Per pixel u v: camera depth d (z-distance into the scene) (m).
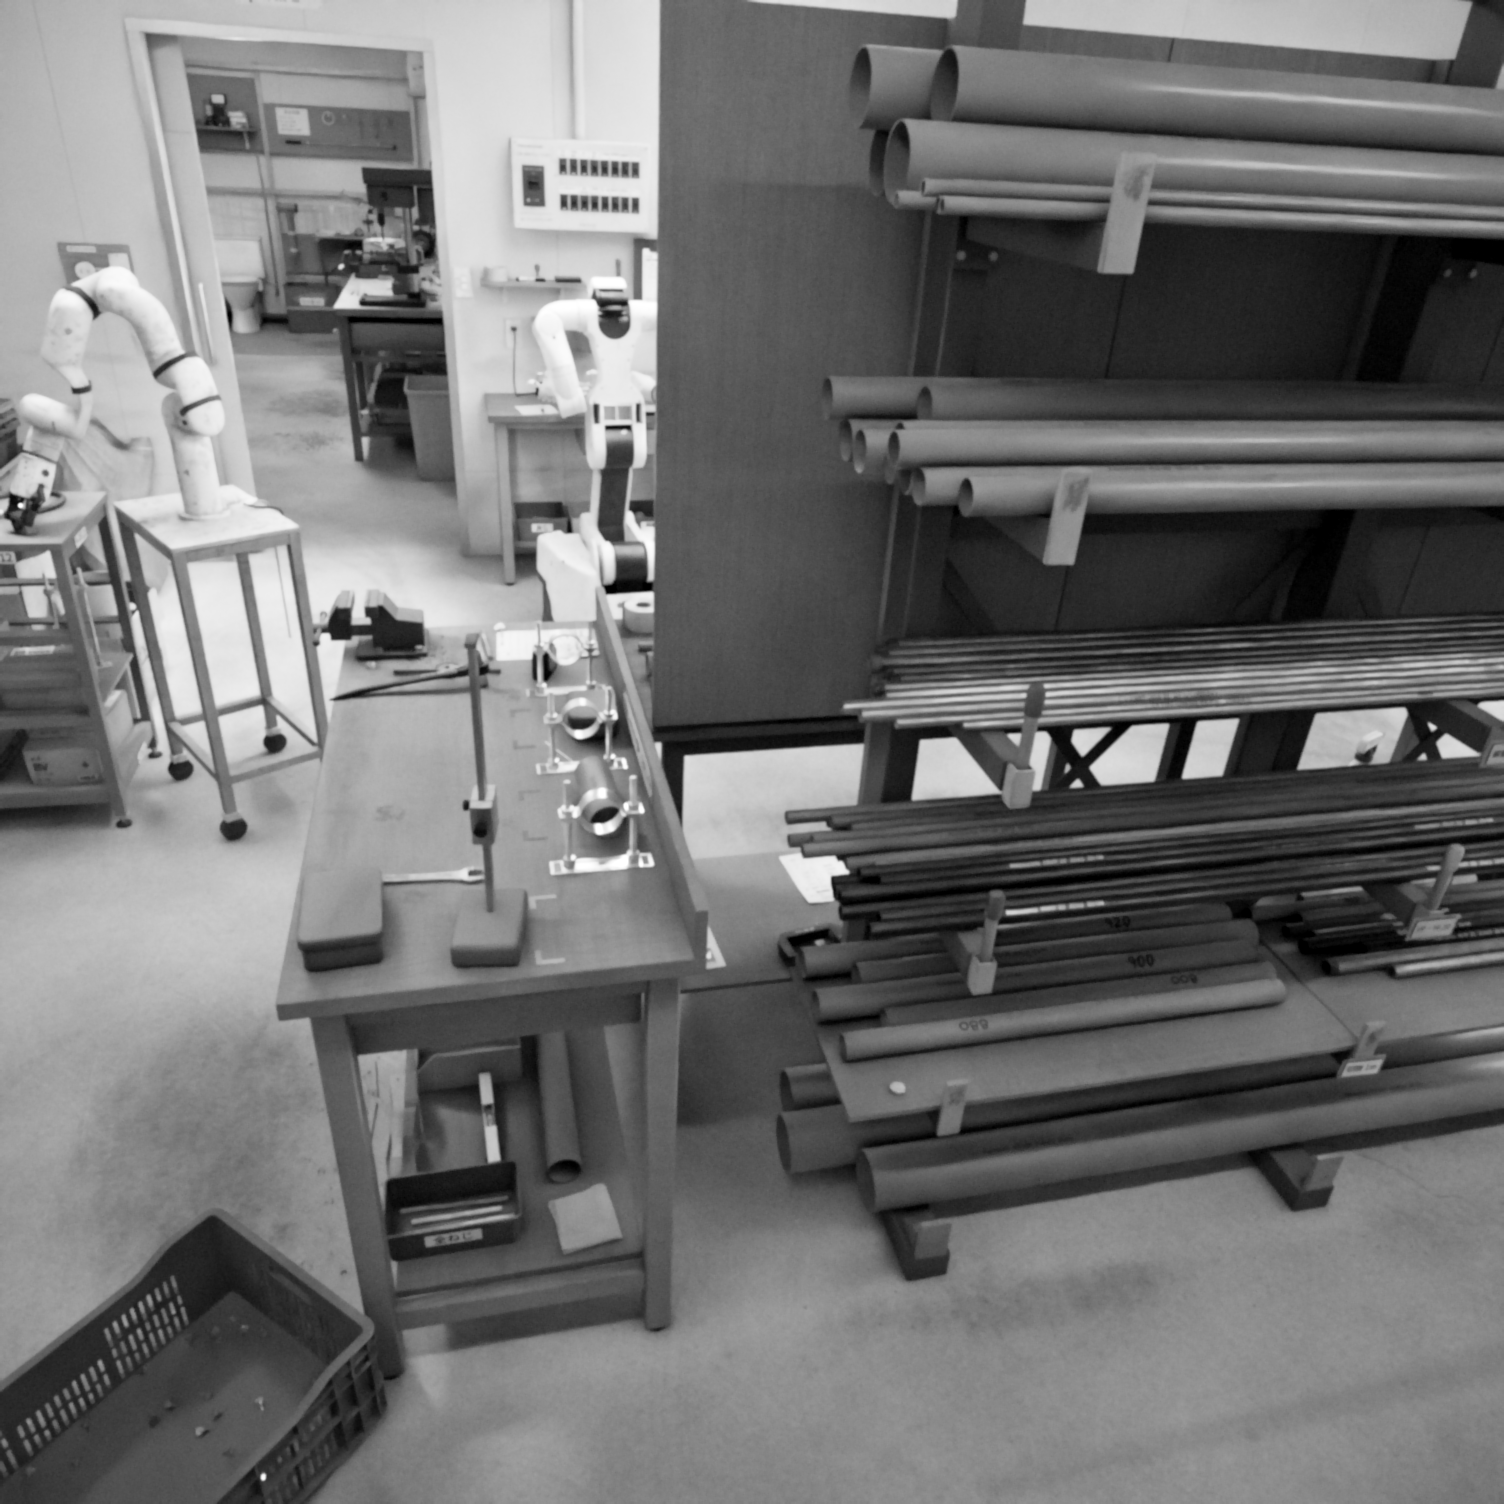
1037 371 1.868
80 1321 1.724
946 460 1.429
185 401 2.747
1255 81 1.373
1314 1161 2.192
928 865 1.860
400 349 6.454
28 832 3.167
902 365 1.811
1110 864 1.887
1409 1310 2.072
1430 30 5.143
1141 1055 2.030
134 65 4.141
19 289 4.405
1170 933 2.253
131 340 4.577
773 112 1.591
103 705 3.096
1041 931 2.242
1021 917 1.794
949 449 1.421
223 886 2.997
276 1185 2.181
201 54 9.471
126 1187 2.159
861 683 2.087
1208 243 1.827
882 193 1.479
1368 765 2.246
